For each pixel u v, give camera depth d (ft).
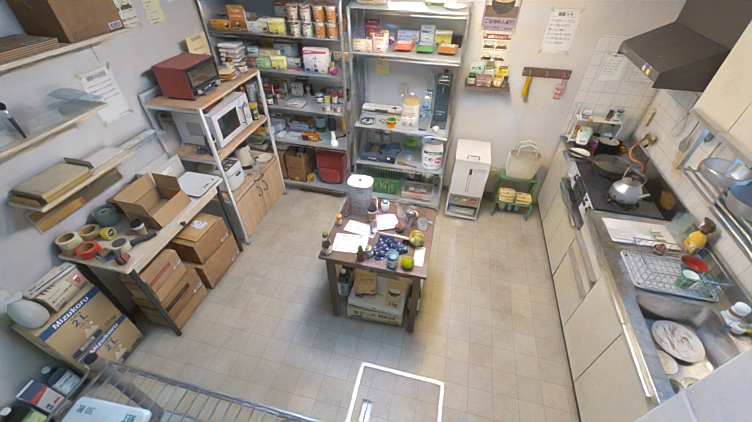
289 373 7.031
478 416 6.441
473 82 8.833
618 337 5.443
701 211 6.370
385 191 11.012
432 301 8.394
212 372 7.036
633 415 4.788
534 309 8.238
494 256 9.543
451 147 10.760
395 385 6.863
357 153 11.797
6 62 4.436
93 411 1.964
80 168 5.772
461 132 10.346
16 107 5.255
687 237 6.520
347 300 8.400
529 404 6.608
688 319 5.581
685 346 5.379
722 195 5.229
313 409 6.514
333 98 9.741
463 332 7.762
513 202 10.403
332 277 7.045
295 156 11.764
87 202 6.531
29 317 5.376
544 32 8.149
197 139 8.272
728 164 5.511
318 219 10.684
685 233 6.593
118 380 2.160
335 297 7.531
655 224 6.736
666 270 5.877
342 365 7.166
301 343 7.534
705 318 5.395
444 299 8.441
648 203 7.324
